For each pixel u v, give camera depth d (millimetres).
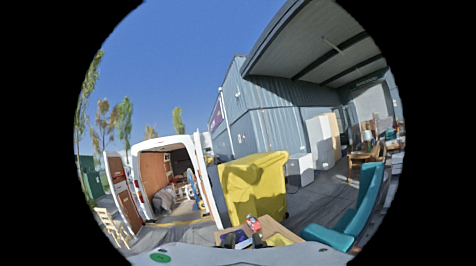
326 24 1214
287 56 2722
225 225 1994
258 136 3395
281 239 488
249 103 3400
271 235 553
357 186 1640
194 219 2286
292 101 3997
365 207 380
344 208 1303
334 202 1642
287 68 3395
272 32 1710
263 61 2919
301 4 800
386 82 1735
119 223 937
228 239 90
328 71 3527
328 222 1220
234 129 4973
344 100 5189
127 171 6654
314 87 4641
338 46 1842
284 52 2538
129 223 1190
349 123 5176
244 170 1281
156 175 3696
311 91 4501
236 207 1496
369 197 431
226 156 7388
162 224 1950
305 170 2920
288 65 3209
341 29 1139
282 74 3796
